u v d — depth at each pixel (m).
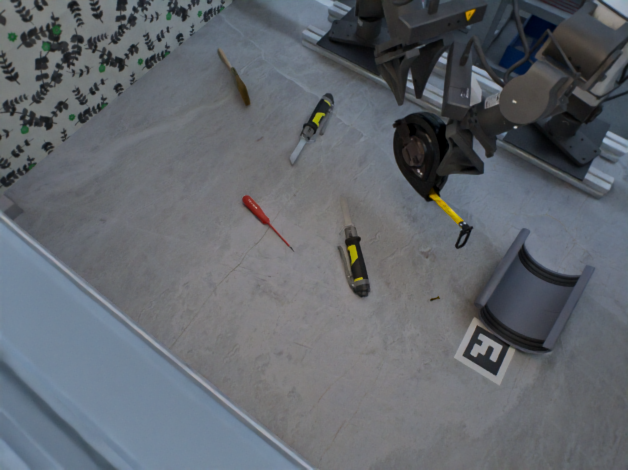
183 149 1.005
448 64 0.587
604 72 0.519
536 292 0.854
